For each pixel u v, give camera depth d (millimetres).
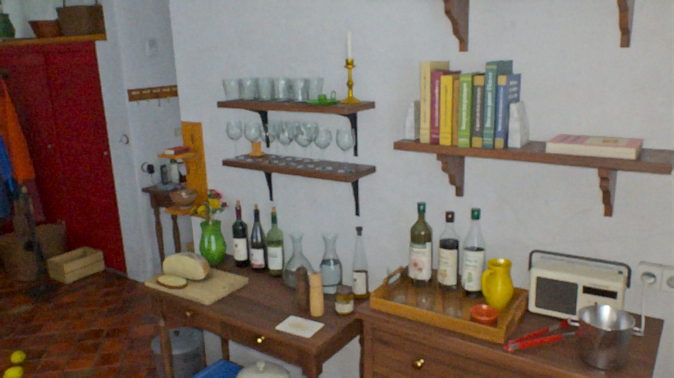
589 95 1616
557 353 1474
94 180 4413
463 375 1600
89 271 4421
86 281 4345
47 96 4481
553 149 1528
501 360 1493
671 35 1466
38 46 4349
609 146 1443
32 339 3466
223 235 2735
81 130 4357
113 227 4407
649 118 1540
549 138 1711
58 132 4562
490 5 1724
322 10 2092
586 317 1474
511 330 1583
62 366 3149
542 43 1660
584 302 1598
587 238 1712
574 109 1649
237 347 2874
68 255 4497
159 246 4155
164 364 2489
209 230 2542
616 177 1612
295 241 2453
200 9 2471
